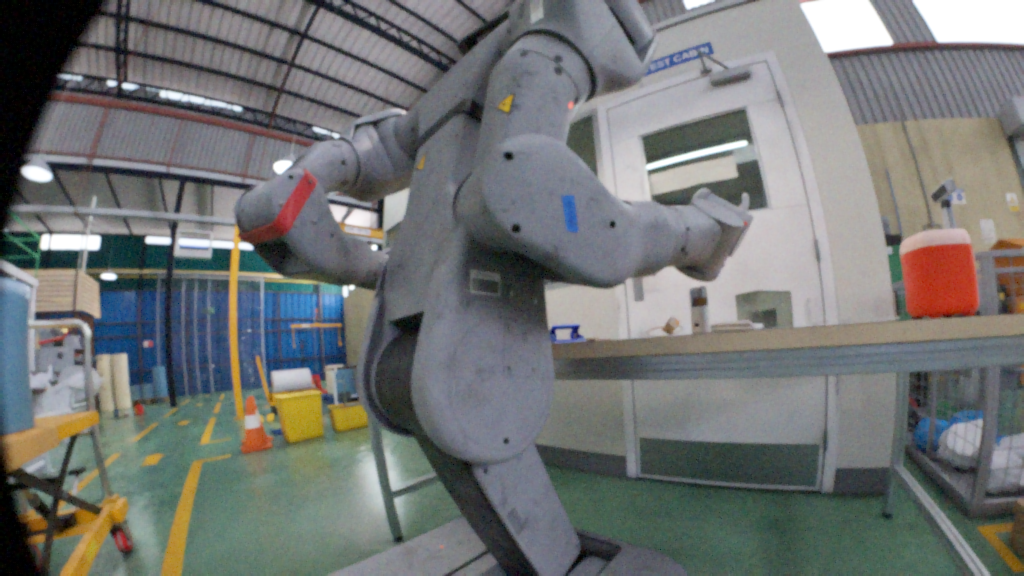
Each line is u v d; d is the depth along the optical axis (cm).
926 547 59.2
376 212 858.6
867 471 100.4
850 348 30.9
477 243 27.3
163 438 183.9
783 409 120.8
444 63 653.1
